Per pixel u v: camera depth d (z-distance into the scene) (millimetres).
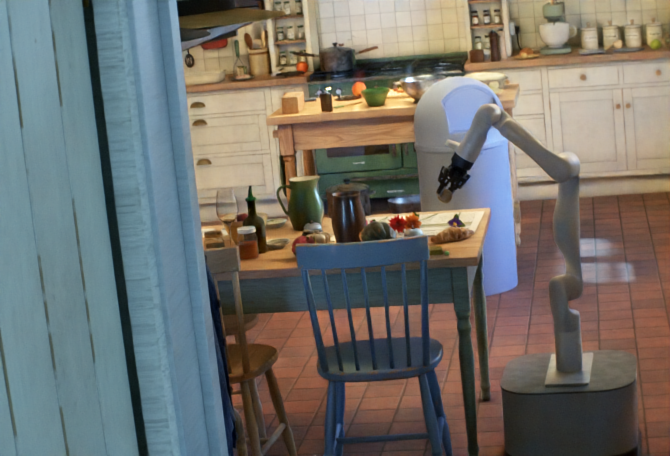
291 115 8074
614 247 8369
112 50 1355
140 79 1372
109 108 1367
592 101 9651
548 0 10108
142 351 1412
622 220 9030
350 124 8073
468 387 5276
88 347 1305
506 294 7613
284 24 10269
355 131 8077
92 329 1319
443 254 5218
